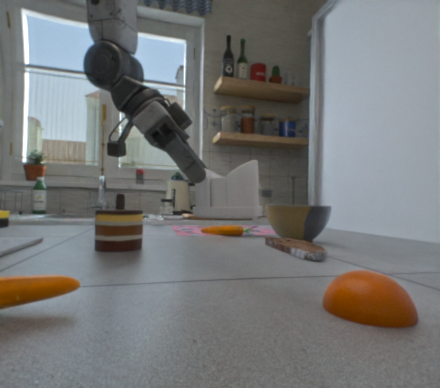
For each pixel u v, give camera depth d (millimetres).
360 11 1102
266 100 2145
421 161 838
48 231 879
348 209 1133
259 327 220
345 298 243
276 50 2169
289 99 2111
